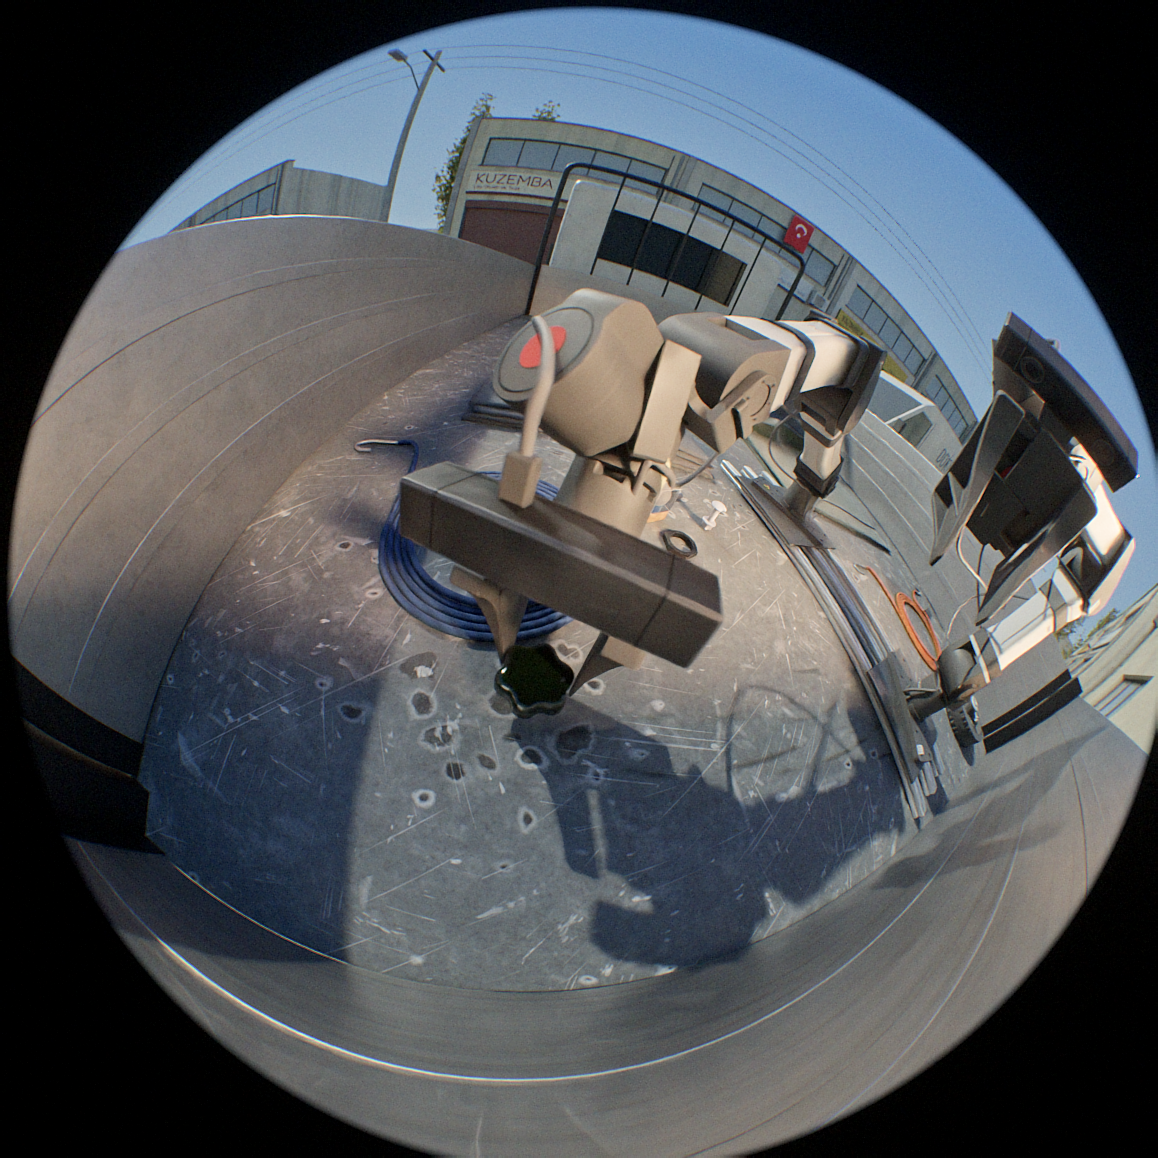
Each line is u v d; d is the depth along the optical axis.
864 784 0.272
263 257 0.089
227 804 0.107
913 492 0.814
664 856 0.198
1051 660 0.235
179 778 0.089
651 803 0.224
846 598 0.468
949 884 0.075
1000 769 0.209
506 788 0.206
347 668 0.218
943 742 0.357
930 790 0.264
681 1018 0.069
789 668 0.354
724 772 0.254
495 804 0.196
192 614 0.169
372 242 0.229
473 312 0.803
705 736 0.273
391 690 0.222
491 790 0.202
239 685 0.166
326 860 0.126
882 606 0.556
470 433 0.476
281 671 0.192
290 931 0.073
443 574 0.302
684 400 0.134
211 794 0.103
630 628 0.106
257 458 0.236
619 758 0.243
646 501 0.176
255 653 0.188
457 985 0.097
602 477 0.165
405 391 0.535
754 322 0.156
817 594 0.464
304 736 0.173
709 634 0.098
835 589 0.492
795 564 0.504
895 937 0.063
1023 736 0.249
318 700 0.194
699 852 0.204
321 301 0.218
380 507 0.330
